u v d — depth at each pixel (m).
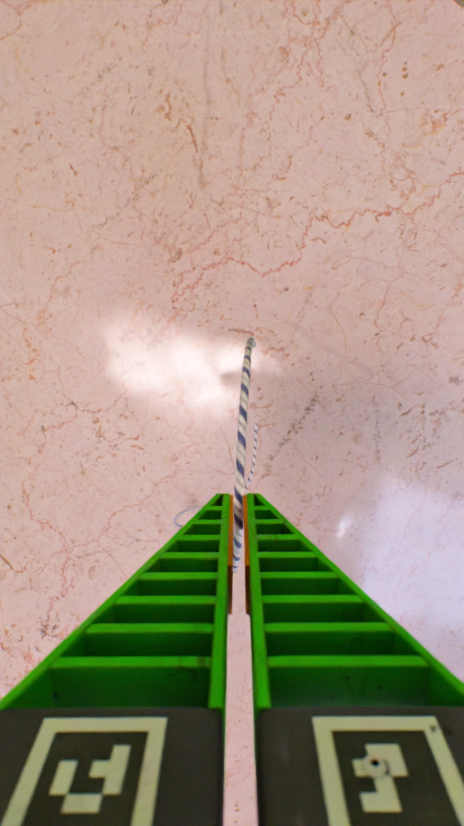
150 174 0.486
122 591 0.109
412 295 0.490
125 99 0.478
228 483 0.525
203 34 0.467
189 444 0.521
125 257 0.498
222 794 0.076
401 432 0.509
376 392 0.505
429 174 0.474
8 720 0.077
